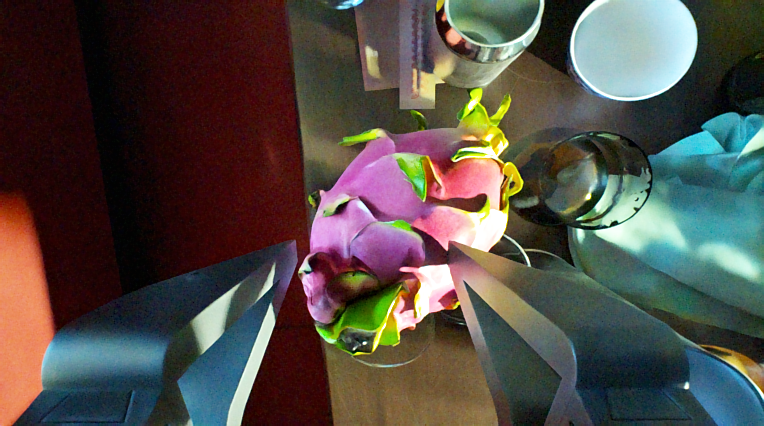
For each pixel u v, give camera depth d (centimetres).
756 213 33.4
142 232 69.5
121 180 70.6
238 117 65.6
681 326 37.6
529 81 35.7
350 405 40.5
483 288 11.1
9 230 44.1
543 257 34.5
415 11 34.9
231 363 10.5
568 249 37.3
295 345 70.0
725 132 35.2
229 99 65.3
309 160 37.7
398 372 39.7
